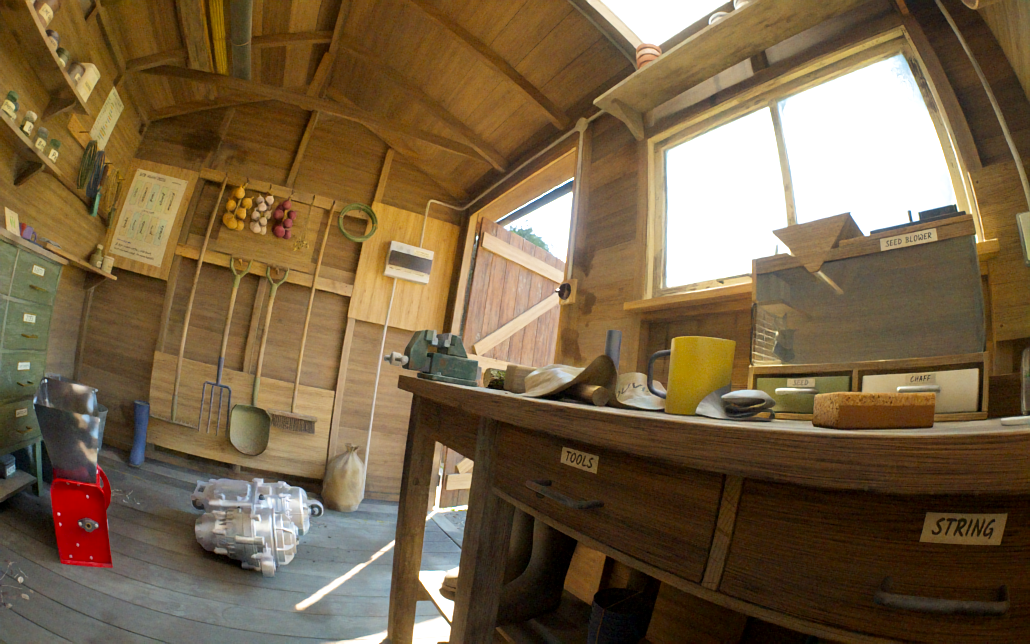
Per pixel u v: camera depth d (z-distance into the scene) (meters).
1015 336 0.291
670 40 1.269
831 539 0.213
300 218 2.390
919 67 0.491
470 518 0.705
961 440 0.121
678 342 0.522
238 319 2.202
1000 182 0.322
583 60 1.555
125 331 1.815
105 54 1.125
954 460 0.122
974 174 0.382
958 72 0.395
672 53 1.056
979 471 0.102
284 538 1.201
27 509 0.615
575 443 0.527
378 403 2.567
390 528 1.982
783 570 0.239
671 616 0.863
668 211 1.273
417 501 1.048
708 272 1.090
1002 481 0.084
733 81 1.074
